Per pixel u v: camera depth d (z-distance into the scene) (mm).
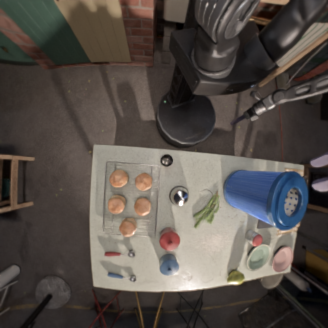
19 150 1111
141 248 440
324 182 161
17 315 1074
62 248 1128
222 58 260
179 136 972
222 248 461
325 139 1388
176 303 1199
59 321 1101
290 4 245
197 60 311
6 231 1080
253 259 466
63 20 671
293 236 490
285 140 1323
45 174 1132
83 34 776
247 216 470
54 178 1139
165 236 400
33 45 851
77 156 1160
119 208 381
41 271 1100
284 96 344
